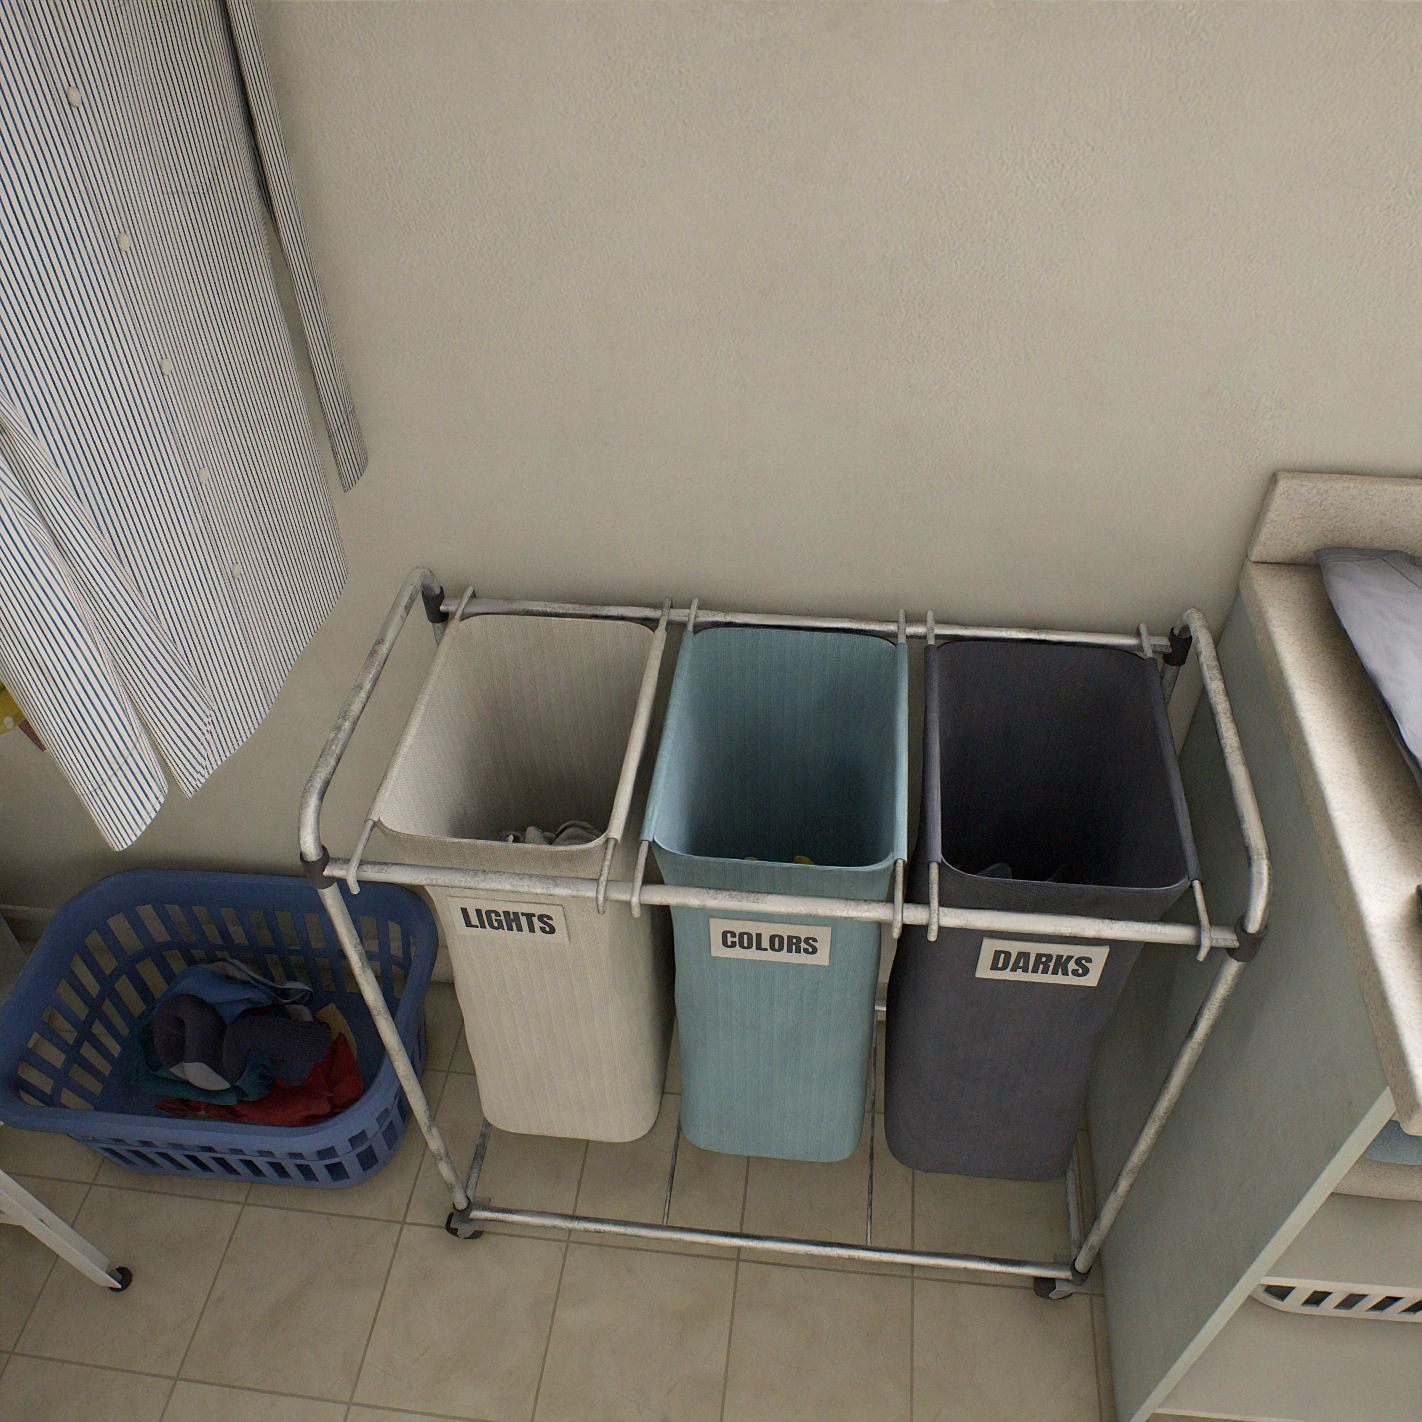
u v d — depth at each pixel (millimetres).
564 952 1149
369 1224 1605
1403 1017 791
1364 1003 845
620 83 932
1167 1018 1334
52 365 720
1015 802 1343
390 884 1684
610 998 1232
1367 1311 1341
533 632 1255
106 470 786
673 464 1176
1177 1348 1206
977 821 1364
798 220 994
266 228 1048
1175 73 882
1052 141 926
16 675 702
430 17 912
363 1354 1486
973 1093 1234
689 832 1292
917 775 1448
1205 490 1129
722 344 1081
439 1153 1400
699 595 1289
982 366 1067
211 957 1790
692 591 1286
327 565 1090
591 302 1066
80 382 744
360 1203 1627
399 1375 1467
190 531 882
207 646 932
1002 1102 1250
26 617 690
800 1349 1482
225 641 953
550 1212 1614
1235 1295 1072
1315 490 1081
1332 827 915
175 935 1765
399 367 1133
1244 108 893
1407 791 934
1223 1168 1114
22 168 665
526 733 1341
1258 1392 1325
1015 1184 1628
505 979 1196
